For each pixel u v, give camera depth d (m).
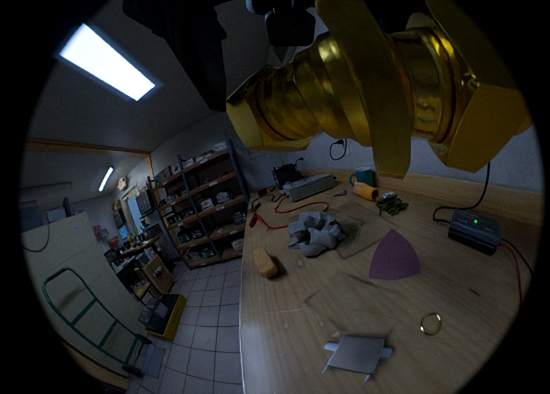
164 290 1.045
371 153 0.493
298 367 0.054
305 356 0.070
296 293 0.193
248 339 0.108
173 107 1.033
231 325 0.732
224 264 1.818
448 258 0.067
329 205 0.522
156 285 0.954
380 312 0.090
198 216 1.656
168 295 0.952
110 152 0.589
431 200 0.218
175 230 2.052
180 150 1.838
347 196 0.542
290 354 0.077
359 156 0.584
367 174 0.474
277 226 0.499
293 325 0.128
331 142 0.773
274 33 0.051
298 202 0.692
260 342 0.102
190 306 0.936
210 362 0.282
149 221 1.863
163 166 1.798
